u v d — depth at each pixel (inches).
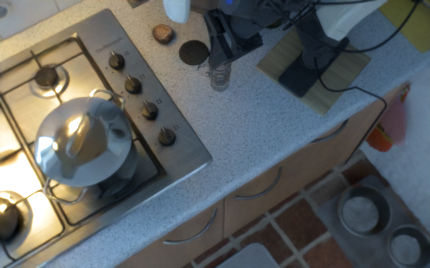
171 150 41.19
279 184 58.60
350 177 77.42
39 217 39.16
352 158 78.73
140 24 46.84
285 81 43.34
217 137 41.98
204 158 40.87
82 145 34.44
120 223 39.02
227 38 46.10
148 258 50.17
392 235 72.04
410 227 72.09
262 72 44.19
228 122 42.55
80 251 38.15
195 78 44.37
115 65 43.93
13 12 43.84
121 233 38.70
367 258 72.33
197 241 57.97
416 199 71.92
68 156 34.19
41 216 39.19
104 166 34.18
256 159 41.13
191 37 46.18
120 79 44.03
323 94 43.05
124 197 39.76
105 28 46.31
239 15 33.00
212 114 42.88
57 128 35.11
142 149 41.46
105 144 34.57
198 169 40.57
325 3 33.50
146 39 46.13
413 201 73.37
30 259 37.63
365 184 76.95
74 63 44.99
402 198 75.85
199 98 43.53
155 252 49.78
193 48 45.15
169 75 44.52
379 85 43.90
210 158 40.87
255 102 43.32
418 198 71.11
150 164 40.91
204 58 44.77
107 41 45.71
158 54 45.44
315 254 72.60
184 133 41.82
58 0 46.18
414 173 68.81
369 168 78.01
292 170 56.23
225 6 32.99
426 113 58.95
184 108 43.14
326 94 43.05
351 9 36.78
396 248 72.66
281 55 44.73
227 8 32.81
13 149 41.57
